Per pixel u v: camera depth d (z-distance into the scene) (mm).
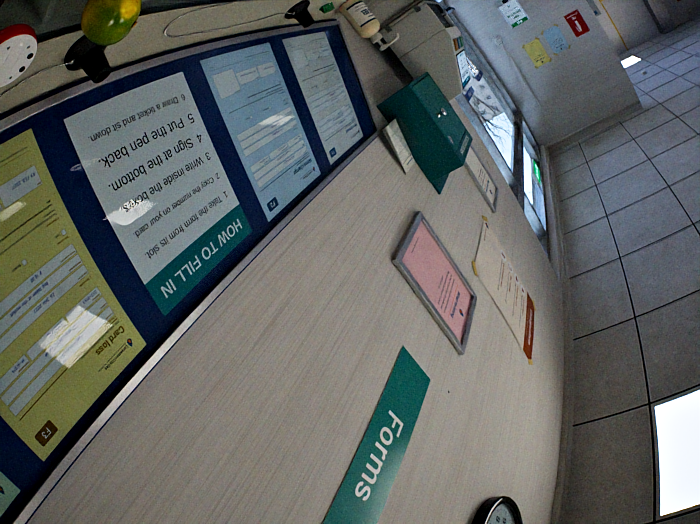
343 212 891
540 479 1181
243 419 527
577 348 1981
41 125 341
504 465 1019
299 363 645
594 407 1584
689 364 1325
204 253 557
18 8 230
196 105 563
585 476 1311
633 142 3283
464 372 1027
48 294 342
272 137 721
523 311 1558
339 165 909
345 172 957
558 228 2885
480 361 1118
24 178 323
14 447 262
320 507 549
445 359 979
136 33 398
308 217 799
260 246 652
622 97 3722
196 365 509
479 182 1702
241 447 505
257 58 697
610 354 1768
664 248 2013
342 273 812
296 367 638
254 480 494
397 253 974
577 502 1229
